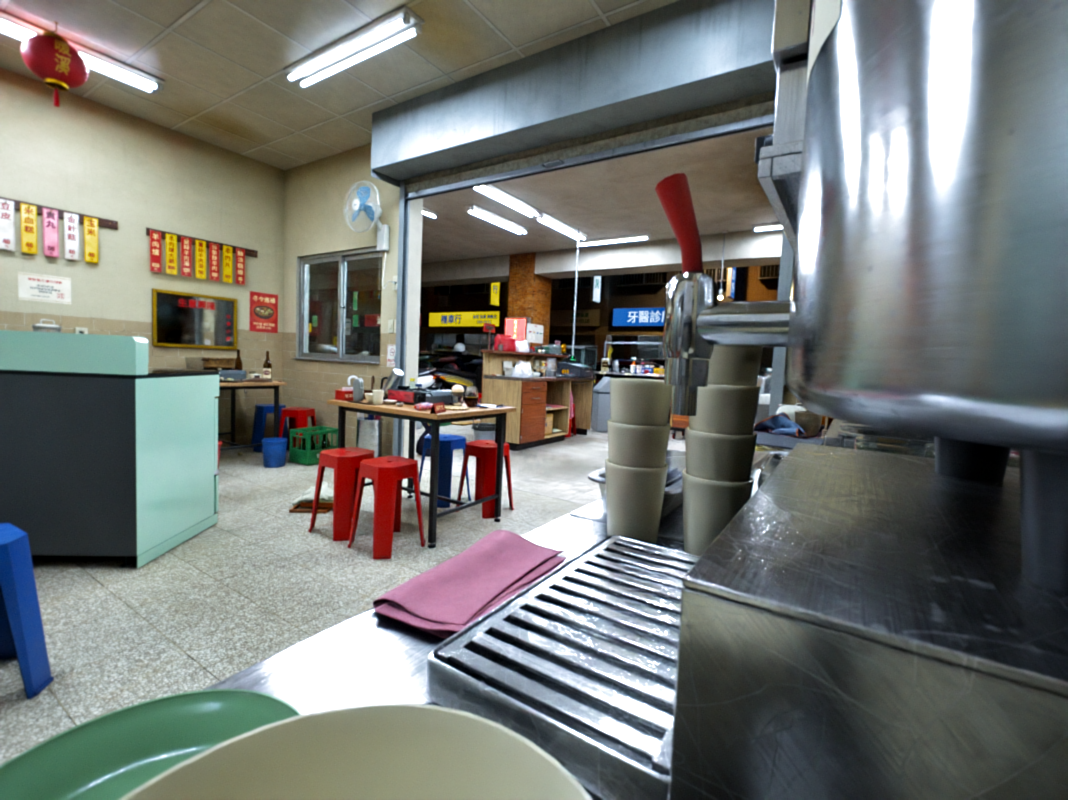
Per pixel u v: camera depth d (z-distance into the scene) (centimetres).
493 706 23.3
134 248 427.0
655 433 46.9
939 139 14.6
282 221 533.4
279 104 389.9
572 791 11.1
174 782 10.9
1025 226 12.6
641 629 29.5
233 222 492.2
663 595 34.2
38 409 214.0
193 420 258.8
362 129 426.8
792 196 56.3
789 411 152.2
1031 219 12.5
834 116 19.4
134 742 20.7
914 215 15.3
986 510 22.1
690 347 28.2
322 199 496.1
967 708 10.3
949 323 14.2
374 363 455.0
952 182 14.2
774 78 251.8
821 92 20.9
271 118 414.2
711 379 43.2
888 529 18.7
